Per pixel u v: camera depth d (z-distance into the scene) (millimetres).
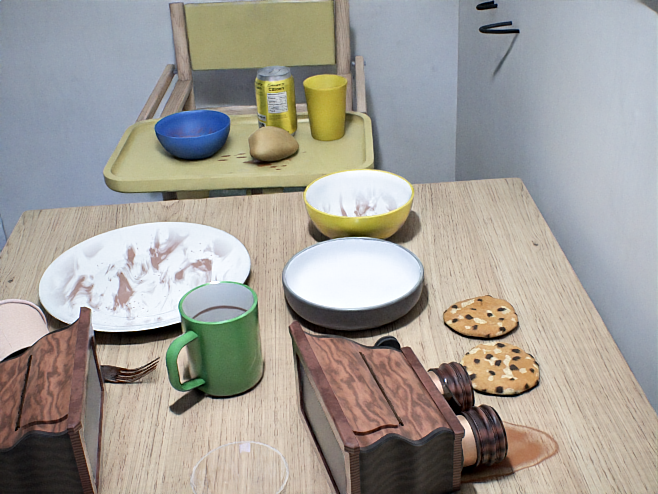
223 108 1890
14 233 1280
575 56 1183
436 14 1979
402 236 1217
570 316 1031
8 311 924
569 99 1222
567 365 951
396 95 2067
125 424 902
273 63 1846
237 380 921
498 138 1675
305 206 1189
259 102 1479
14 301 936
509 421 878
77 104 2035
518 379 918
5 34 1948
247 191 1763
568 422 873
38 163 2101
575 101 1196
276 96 1461
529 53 1413
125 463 852
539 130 1385
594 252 1161
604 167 1100
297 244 1211
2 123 2048
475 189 1333
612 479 804
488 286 1096
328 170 1365
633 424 866
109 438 885
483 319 1012
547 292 1078
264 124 1492
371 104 2075
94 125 2063
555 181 1317
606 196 1100
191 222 1283
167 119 1495
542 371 945
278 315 1062
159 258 1185
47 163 2103
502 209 1272
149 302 1091
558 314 1036
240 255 1152
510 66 1543
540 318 1030
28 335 905
